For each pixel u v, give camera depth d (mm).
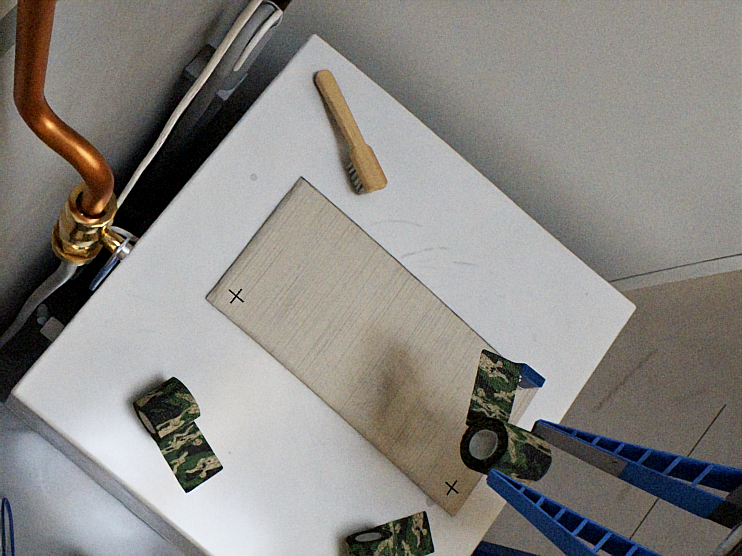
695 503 416
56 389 662
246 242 684
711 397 1549
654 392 1547
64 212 367
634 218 651
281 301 674
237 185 691
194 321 673
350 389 665
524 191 725
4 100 323
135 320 672
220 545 648
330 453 661
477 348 675
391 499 657
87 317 671
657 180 603
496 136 693
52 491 1487
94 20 345
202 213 686
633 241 673
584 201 677
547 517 432
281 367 670
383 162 699
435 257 688
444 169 700
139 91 629
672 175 590
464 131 721
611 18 522
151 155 596
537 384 635
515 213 697
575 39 552
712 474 423
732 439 1538
